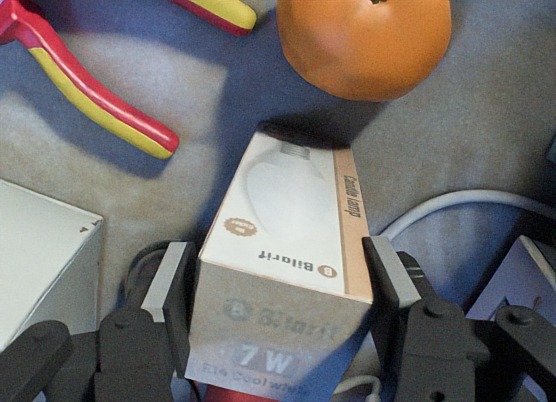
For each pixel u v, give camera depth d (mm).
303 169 160
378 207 218
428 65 144
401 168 207
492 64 178
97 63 190
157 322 93
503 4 164
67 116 204
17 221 199
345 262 112
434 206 208
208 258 98
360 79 143
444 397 57
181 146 209
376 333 109
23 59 189
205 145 208
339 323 103
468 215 217
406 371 63
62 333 79
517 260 187
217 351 111
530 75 178
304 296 100
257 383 116
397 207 217
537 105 185
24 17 156
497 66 178
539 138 193
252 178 141
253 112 199
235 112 200
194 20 179
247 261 101
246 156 156
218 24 168
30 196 221
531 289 169
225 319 105
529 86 181
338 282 103
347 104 194
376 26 132
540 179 203
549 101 183
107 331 81
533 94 183
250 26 169
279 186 142
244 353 110
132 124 189
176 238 235
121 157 214
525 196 209
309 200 138
